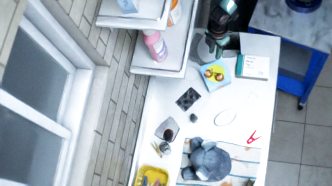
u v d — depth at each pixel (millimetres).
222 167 1447
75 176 1108
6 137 821
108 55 1171
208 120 1590
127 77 1366
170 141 1567
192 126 1593
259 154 1511
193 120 1571
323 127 2340
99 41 1092
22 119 878
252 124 1556
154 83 1664
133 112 1483
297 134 2355
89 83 1176
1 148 806
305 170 2279
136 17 992
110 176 1312
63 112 1136
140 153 1583
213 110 1599
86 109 1167
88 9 995
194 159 1378
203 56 1680
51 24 914
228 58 1659
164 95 1653
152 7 1032
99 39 1090
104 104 1188
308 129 2352
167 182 1463
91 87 1187
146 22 1020
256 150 1518
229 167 1471
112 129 1282
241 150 1528
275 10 1712
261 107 1571
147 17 1024
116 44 1224
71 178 1108
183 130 1593
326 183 2232
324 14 1669
